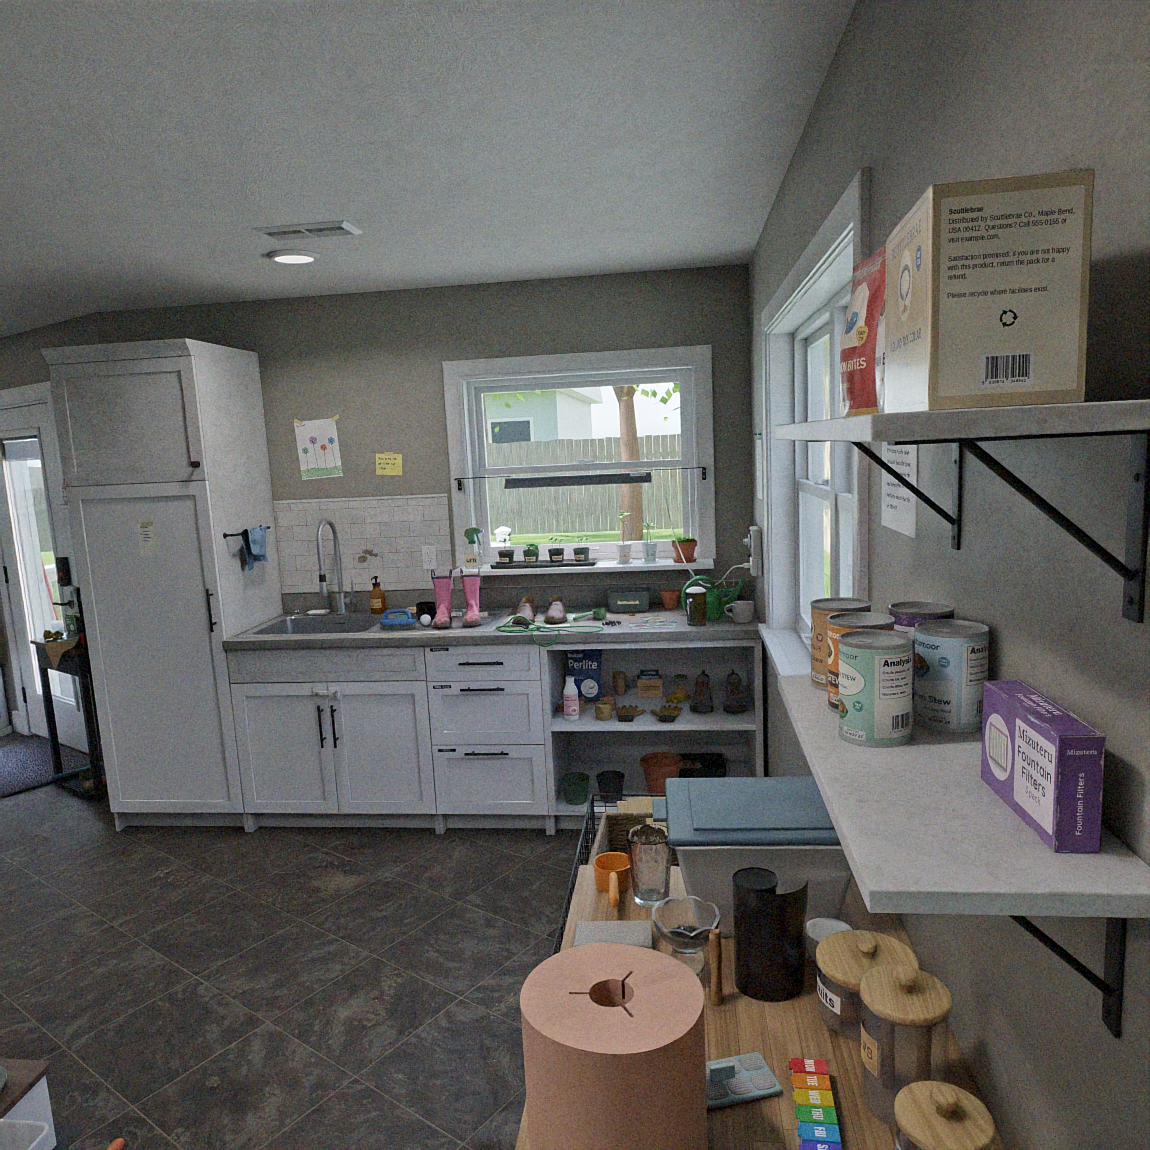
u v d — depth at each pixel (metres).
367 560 4.314
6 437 5.136
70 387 3.740
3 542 5.401
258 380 4.218
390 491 4.253
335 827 3.999
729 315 3.930
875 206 1.448
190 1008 2.729
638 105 1.981
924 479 1.207
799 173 2.283
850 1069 1.089
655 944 1.379
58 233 2.817
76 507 3.817
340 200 2.607
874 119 1.437
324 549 4.332
